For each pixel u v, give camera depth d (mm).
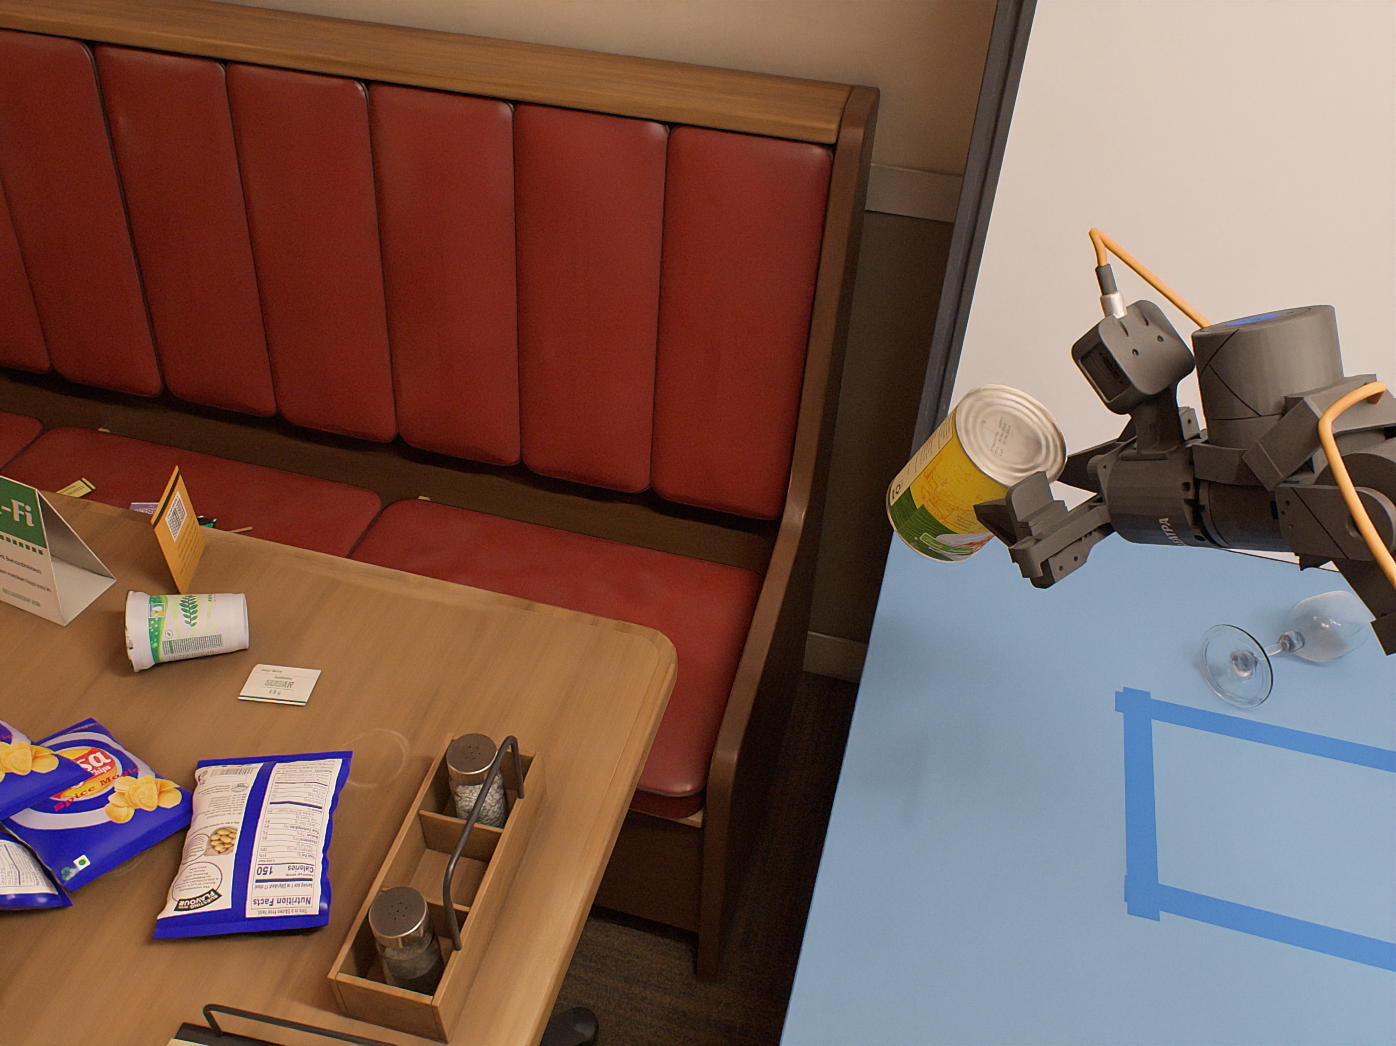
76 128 1529
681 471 1563
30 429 1791
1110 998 856
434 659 1083
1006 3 894
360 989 794
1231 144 946
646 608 1522
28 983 849
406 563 1577
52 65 1489
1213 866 938
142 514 1221
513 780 962
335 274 1542
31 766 878
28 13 1461
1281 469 519
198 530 1167
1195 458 574
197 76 1450
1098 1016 846
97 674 1062
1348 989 864
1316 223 969
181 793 945
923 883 922
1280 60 896
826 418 1515
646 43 1392
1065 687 1071
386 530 1635
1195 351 559
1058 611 1142
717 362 1454
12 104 1529
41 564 1071
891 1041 829
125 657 1077
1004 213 1037
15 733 906
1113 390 602
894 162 1405
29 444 1776
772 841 1803
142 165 1531
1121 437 690
